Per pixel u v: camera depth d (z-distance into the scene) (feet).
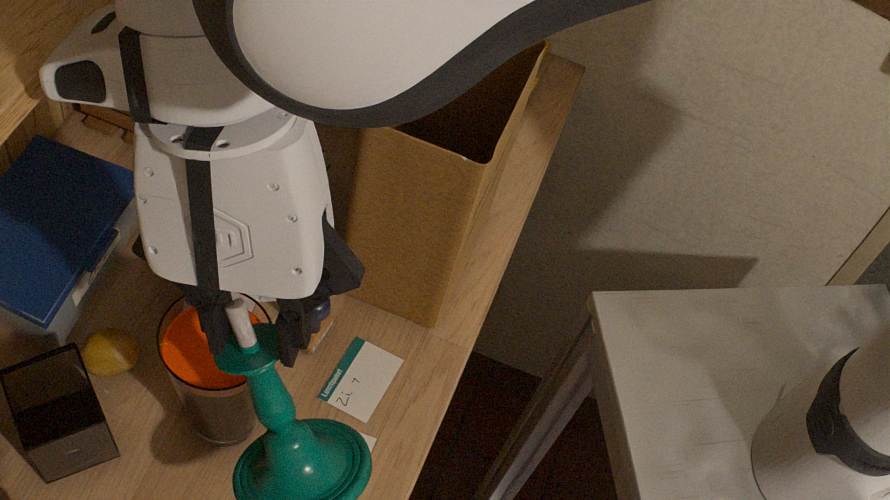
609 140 3.919
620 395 2.675
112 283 2.658
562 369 3.160
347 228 2.528
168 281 2.702
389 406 2.593
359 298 2.774
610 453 2.725
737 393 2.749
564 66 3.614
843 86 3.227
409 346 2.723
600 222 4.338
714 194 3.929
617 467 2.666
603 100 3.759
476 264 2.947
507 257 2.988
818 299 3.045
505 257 2.985
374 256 2.582
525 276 4.866
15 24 1.446
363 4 0.786
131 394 2.457
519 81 2.615
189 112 1.228
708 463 2.583
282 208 1.402
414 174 2.251
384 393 2.615
